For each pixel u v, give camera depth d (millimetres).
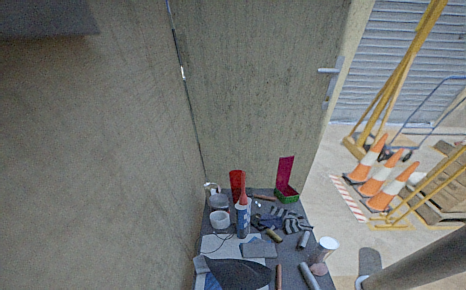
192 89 758
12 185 164
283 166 758
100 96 275
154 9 481
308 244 675
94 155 259
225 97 784
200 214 961
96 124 265
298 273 593
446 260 728
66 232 213
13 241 163
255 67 700
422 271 833
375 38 2580
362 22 604
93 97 261
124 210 323
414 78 2997
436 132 3418
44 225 189
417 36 1671
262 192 884
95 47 269
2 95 159
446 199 1578
